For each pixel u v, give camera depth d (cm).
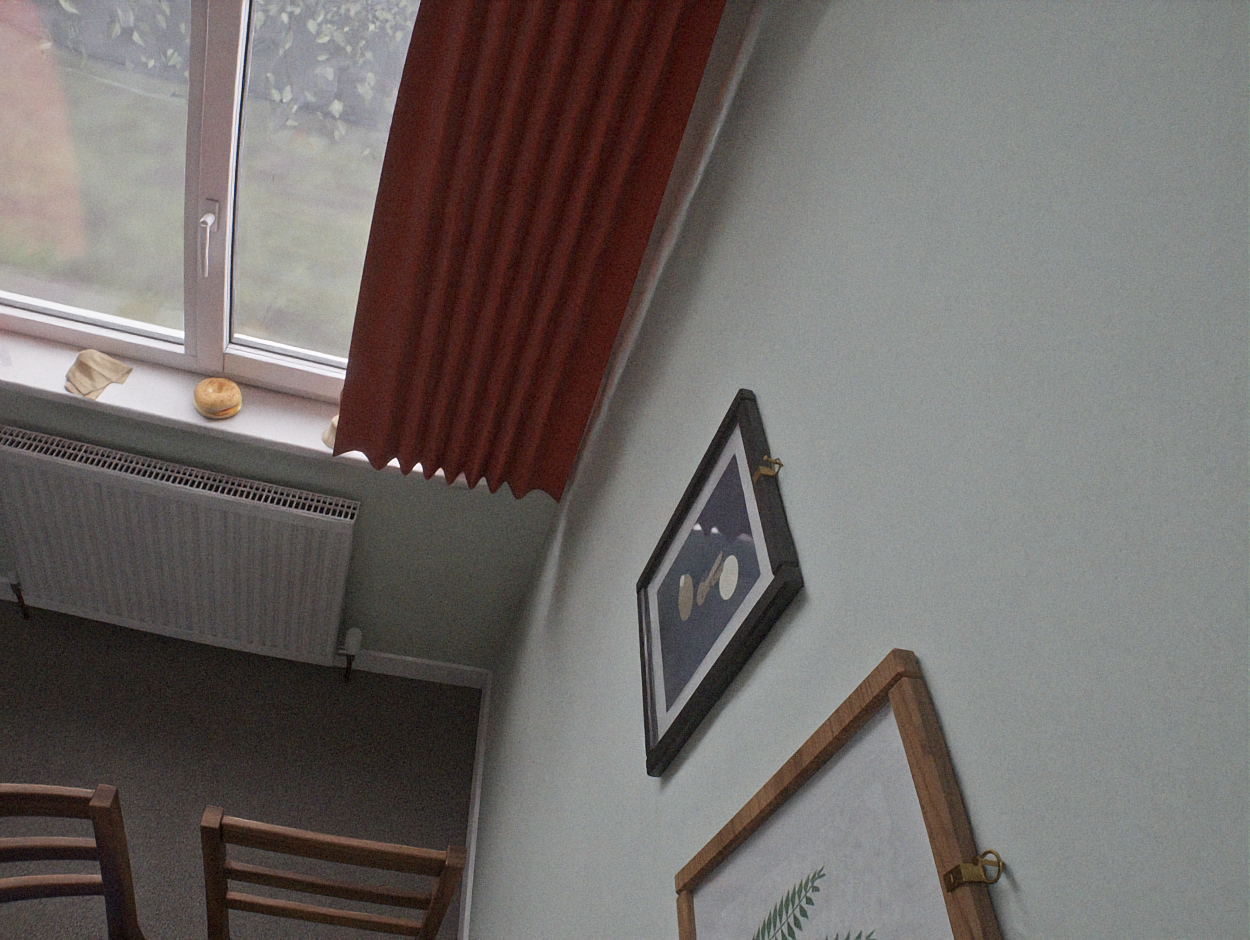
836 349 71.7
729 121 122.1
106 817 110.8
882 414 61.9
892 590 55.6
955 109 60.2
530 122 127.4
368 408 166.5
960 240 56.5
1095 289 42.5
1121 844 33.2
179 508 181.4
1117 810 33.8
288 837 116.8
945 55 63.0
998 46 55.6
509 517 199.7
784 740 65.4
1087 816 35.3
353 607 222.2
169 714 210.7
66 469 171.5
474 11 113.6
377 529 201.3
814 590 66.1
